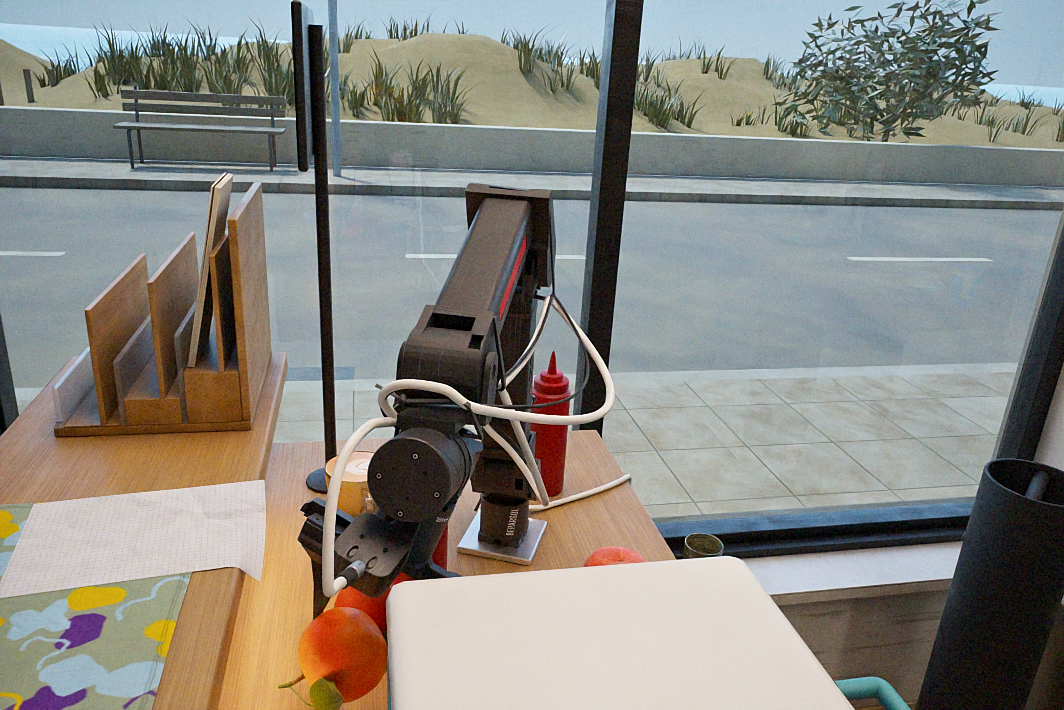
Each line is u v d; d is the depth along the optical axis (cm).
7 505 76.4
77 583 66.3
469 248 72.7
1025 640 140.1
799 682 46.6
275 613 86.7
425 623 49.5
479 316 64.5
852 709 45.3
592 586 53.9
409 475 56.6
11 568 67.6
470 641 48.2
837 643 180.8
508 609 51.2
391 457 56.7
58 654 58.8
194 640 61.0
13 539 71.5
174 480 82.6
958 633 146.6
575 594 53.0
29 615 62.4
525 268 83.9
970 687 146.3
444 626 49.4
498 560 98.0
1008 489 135.3
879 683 48.0
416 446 56.3
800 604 174.2
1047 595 137.0
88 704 54.6
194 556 70.6
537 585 53.7
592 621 50.6
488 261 71.1
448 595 52.2
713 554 163.9
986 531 139.5
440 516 64.0
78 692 55.5
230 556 71.0
